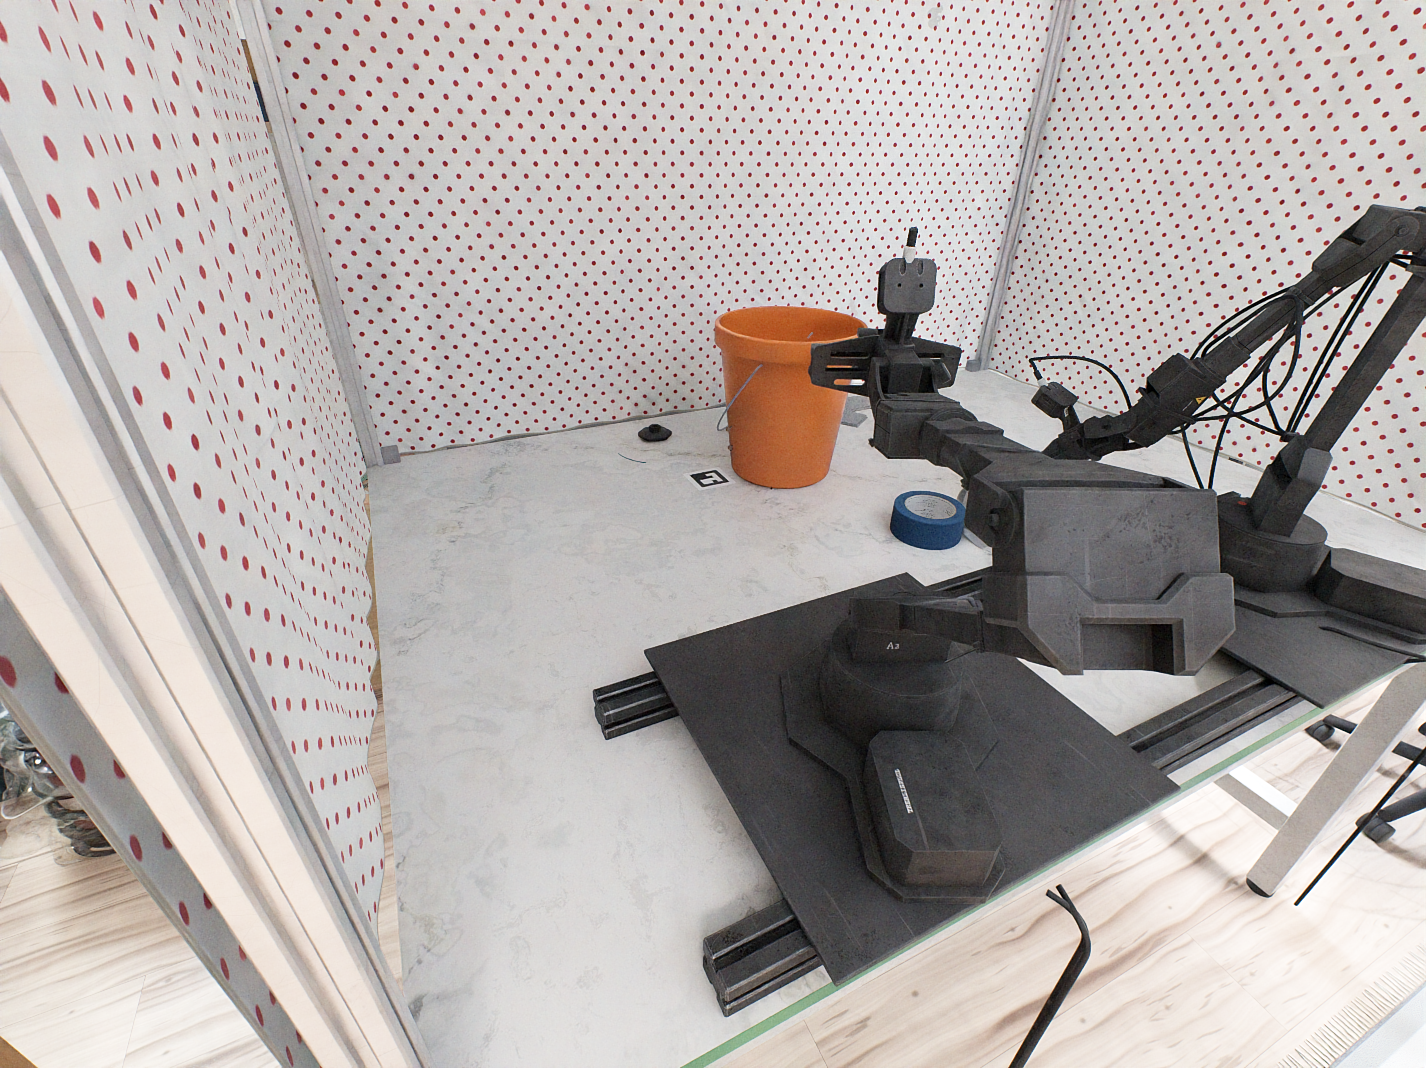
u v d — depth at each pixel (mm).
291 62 957
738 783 593
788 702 667
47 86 262
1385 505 1140
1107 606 287
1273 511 819
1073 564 292
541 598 900
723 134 1269
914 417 496
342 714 549
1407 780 1675
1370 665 743
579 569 962
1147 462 1320
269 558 429
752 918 496
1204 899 1402
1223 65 1214
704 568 969
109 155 319
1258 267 1234
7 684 167
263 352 568
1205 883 1432
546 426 1387
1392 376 1098
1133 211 1411
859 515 1114
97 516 153
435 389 1263
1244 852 1497
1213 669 800
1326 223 1134
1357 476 1168
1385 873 1459
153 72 421
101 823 190
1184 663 286
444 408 1288
